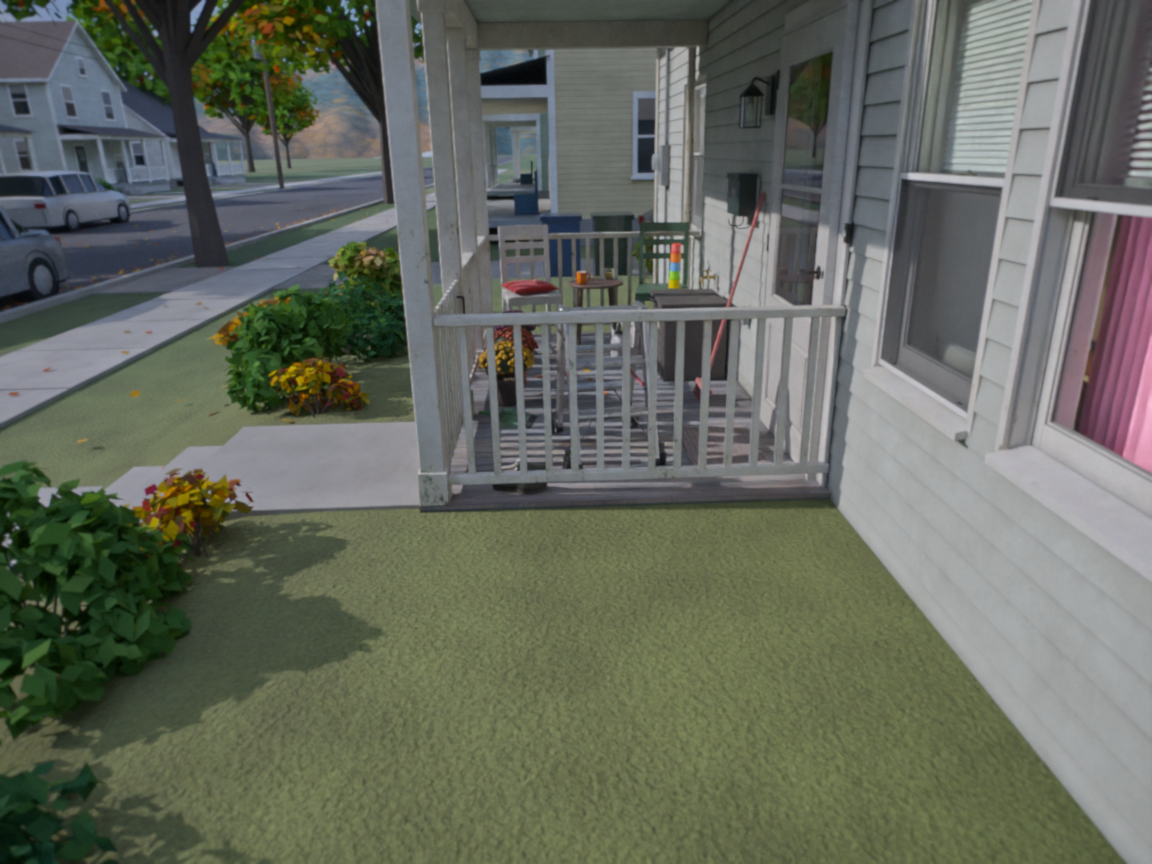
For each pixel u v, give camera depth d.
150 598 2.862
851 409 3.372
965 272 2.440
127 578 2.537
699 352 5.373
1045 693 2.082
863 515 3.291
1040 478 2.066
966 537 2.458
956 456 2.503
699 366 5.407
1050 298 2.111
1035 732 2.129
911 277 2.805
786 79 3.940
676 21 6.023
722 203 5.740
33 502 2.528
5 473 2.551
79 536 2.462
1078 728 1.953
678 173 7.643
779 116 4.063
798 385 3.892
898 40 2.830
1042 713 2.089
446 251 4.391
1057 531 2.009
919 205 2.729
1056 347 2.115
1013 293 2.164
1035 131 2.057
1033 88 2.059
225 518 3.511
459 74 5.086
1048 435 2.161
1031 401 2.210
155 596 2.631
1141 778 1.736
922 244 2.715
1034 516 2.103
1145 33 1.682
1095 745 1.893
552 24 5.997
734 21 5.229
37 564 2.432
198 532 3.270
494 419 3.516
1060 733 2.016
